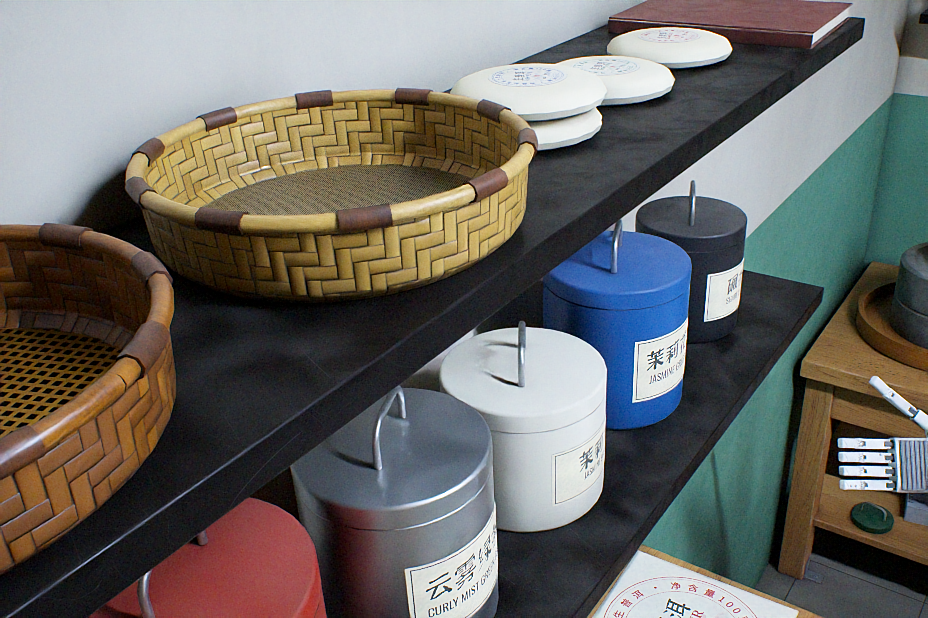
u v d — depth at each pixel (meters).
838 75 1.880
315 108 0.614
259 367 0.407
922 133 2.373
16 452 0.275
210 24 0.583
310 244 0.432
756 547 2.339
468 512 0.612
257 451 0.360
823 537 2.597
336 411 0.395
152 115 0.564
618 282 0.837
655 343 0.851
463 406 0.674
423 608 0.623
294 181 0.615
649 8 0.996
